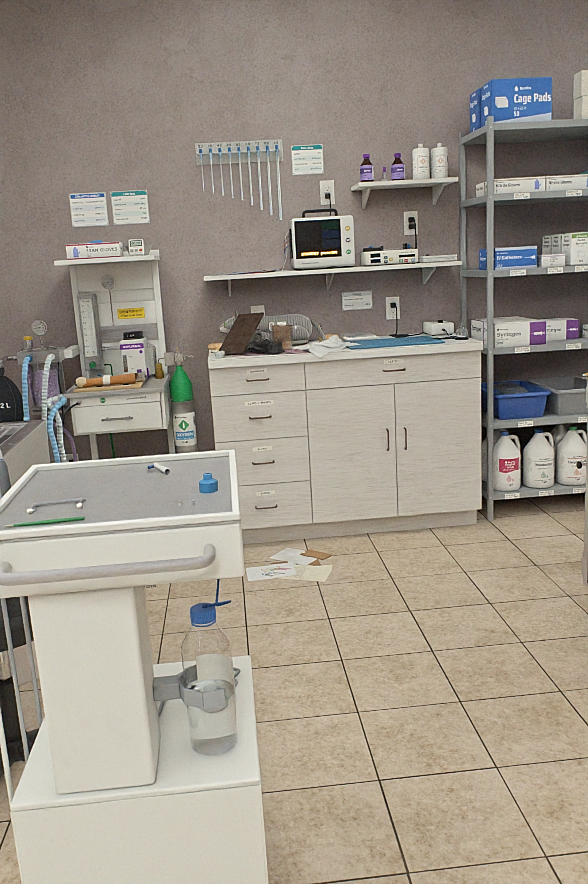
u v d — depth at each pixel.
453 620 2.814
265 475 3.566
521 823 1.802
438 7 3.689
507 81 3.434
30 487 1.396
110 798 1.230
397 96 3.760
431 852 1.731
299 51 3.678
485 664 2.502
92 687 1.196
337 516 3.641
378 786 1.957
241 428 3.508
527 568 3.231
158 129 3.698
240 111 3.713
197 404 4.003
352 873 1.685
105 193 3.740
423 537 3.656
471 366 3.539
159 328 3.784
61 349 3.560
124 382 3.484
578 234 3.567
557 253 3.715
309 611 2.956
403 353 3.478
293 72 3.696
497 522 3.797
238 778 1.250
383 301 3.971
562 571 3.180
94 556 1.140
